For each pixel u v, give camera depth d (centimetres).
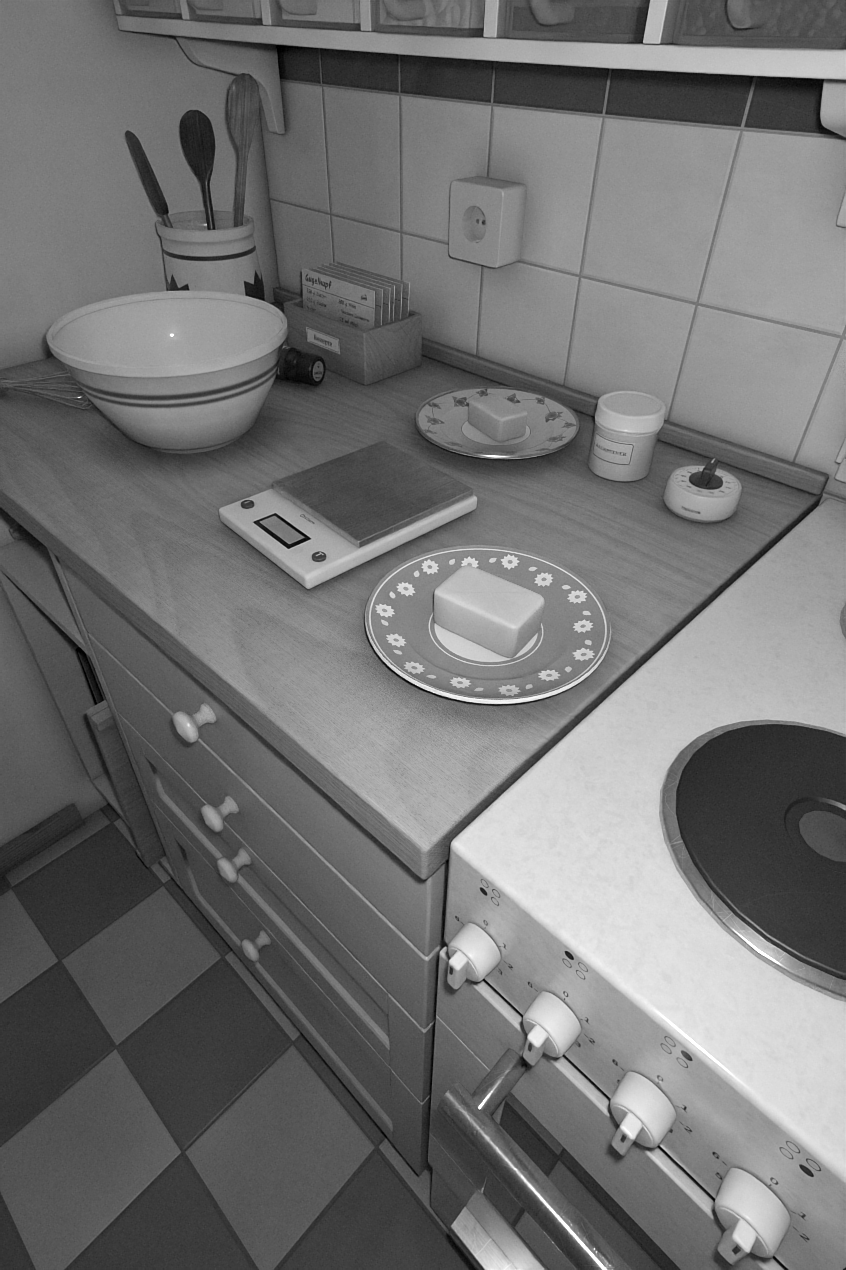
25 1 86.5
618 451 76.7
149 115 100.6
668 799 46.4
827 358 71.7
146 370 70.3
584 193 80.9
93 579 67.5
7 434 85.4
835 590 64.4
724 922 40.3
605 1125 45.6
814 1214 35.1
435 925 55.7
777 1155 35.0
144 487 76.6
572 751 49.9
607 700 53.7
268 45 100.4
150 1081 114.7
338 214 108.1
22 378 98.1
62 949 130.3
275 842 73.0
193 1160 107.2
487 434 85.0
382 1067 84.3
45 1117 111.2
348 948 72.0
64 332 80.0
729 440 82.2
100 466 80.0
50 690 128.2
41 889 139.0
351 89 96.4
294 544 65.2
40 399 93.1
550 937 40.7
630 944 39.6
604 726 51.7
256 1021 121.4
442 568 63.5
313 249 115.3
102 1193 104.3
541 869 43.0
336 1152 108.0
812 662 57.2
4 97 88.9
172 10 84.4
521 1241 71.4
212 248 96.6
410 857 45.8
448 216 94.7
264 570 65.6
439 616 57.7
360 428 88.3
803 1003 37.5
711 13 49.0
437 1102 70.2
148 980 126.3
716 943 39.8
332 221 109.6
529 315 92.9
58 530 70.1
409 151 94.4
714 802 45.7
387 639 55.9
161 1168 106.5
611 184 78.5
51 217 97.7
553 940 40.6
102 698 127.6
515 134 83.5
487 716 52.3
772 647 58.4
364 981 73.4
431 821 45.4
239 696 54.4
